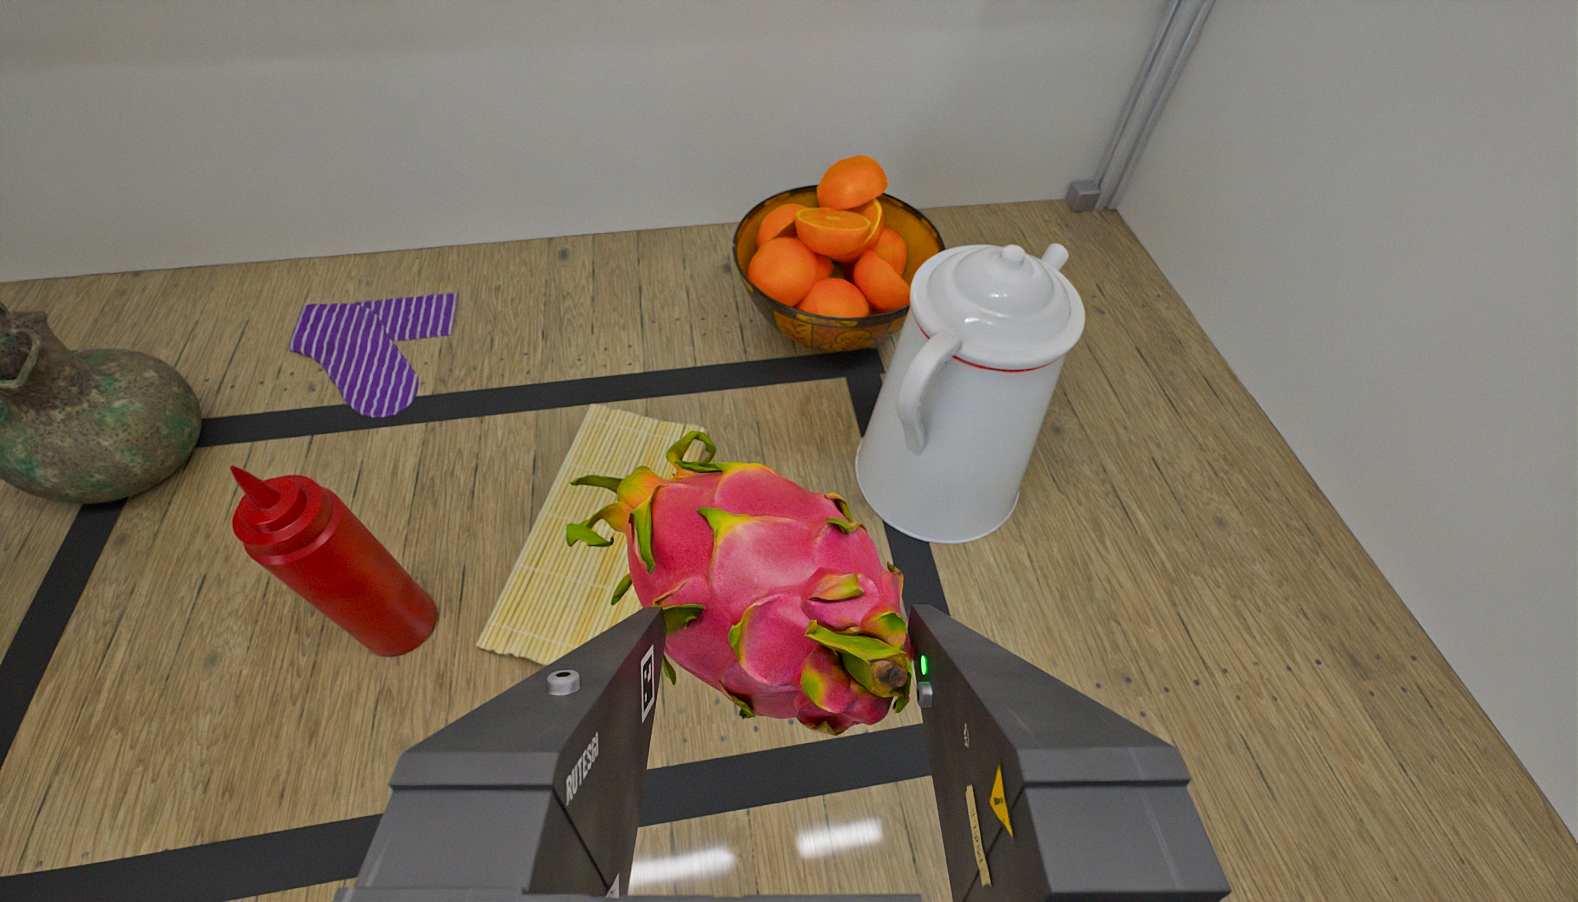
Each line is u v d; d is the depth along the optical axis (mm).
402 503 591
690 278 771
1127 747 105
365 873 94
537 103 682
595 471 605
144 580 543
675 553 205
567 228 801
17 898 418
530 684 134
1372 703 513
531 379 677
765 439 642
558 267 776
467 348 700
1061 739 108
